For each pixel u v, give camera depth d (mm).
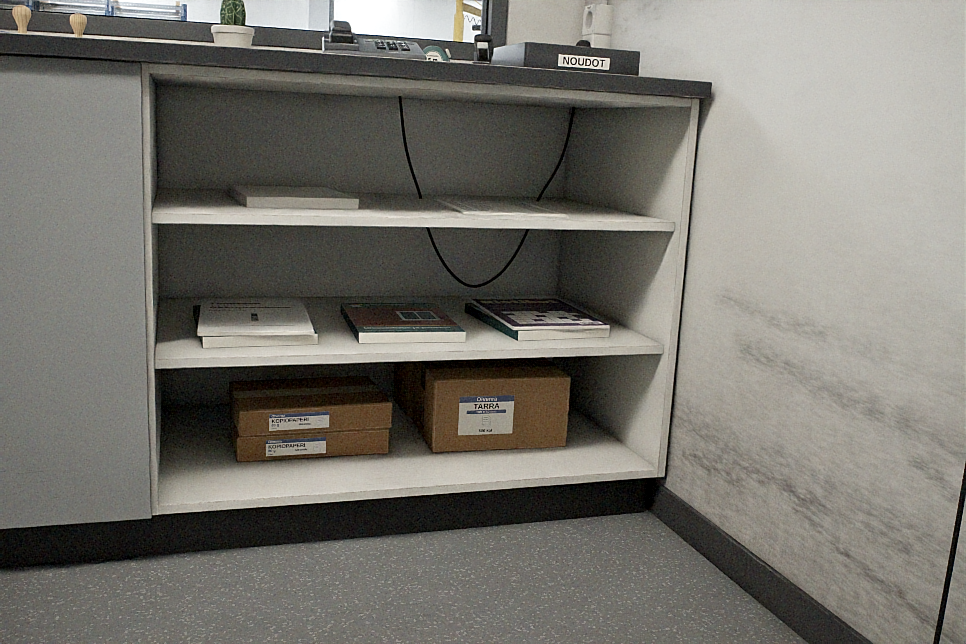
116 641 1402
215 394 2202
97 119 1445
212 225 2120
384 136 2199
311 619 1498
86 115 1439
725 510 1740
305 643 1428
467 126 2256
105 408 1540
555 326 1882
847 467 1418
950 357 1222
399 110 2197
